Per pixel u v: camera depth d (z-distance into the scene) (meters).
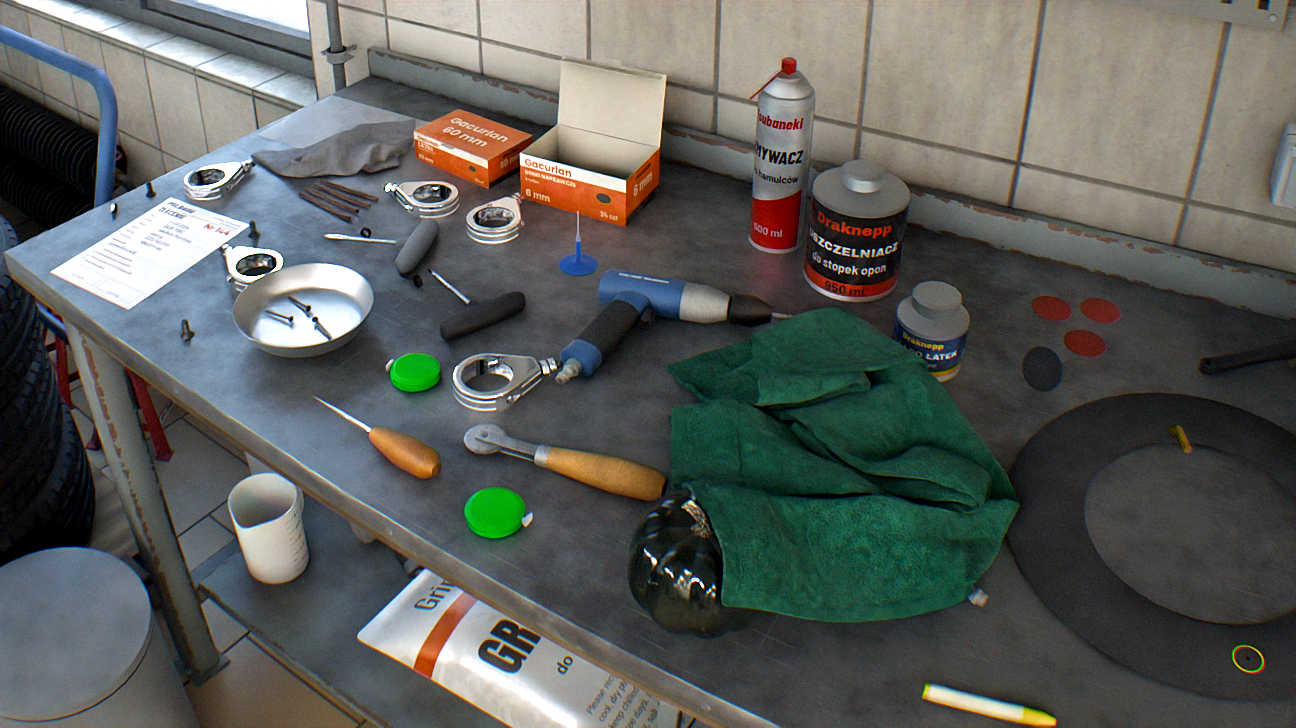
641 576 0.636
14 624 1.095
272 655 1.492
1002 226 1.066
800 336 0.902
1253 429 0.735
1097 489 0.718
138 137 2.336
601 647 0.646
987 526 0.676
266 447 0.861
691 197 1.247
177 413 2.093
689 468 0.738
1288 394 0.774
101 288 1.093
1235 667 0.523
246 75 2.026
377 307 1.056
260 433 0.868
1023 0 1.018
